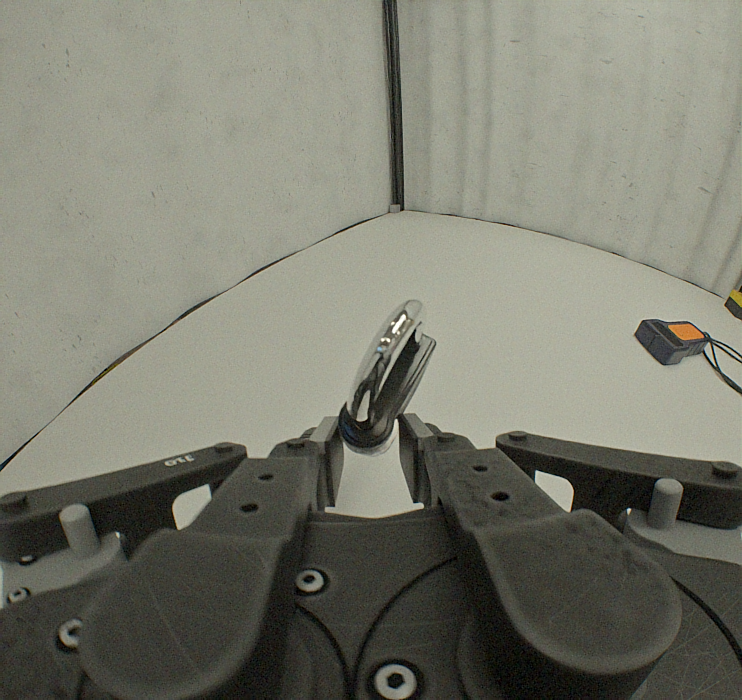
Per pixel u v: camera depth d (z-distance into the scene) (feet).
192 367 0.928
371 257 1.656
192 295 1.315
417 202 2.721
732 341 0.819
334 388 0.822
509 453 0.185
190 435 0.683
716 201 0.977
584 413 0.665
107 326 0.918
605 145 1.377
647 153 1.199
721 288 1.258
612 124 1.241
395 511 0.525
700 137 0.810
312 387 0.828
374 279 1.398
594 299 1.186
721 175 0.835
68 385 0.757
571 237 2.031
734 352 0.746
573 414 0.669
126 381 0.873
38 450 0.546
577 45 0.982
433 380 0.825
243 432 0.699
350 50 1.418
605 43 0.830
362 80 1.664
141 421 0.714
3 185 0.310
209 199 1.147
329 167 1.839
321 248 1.873
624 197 1.537
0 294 0.415
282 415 0.746
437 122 2.029
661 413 0.603
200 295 1.354
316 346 0.987
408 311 0.189
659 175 1.215
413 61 1.717
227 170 1.191
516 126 1.734
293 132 1.392
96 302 0.839
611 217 1.699
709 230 1.143
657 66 0.712
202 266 1.285
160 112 0.726
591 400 0.698
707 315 1.046
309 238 1.903
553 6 0.829
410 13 1.365
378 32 1.488
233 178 1.249
